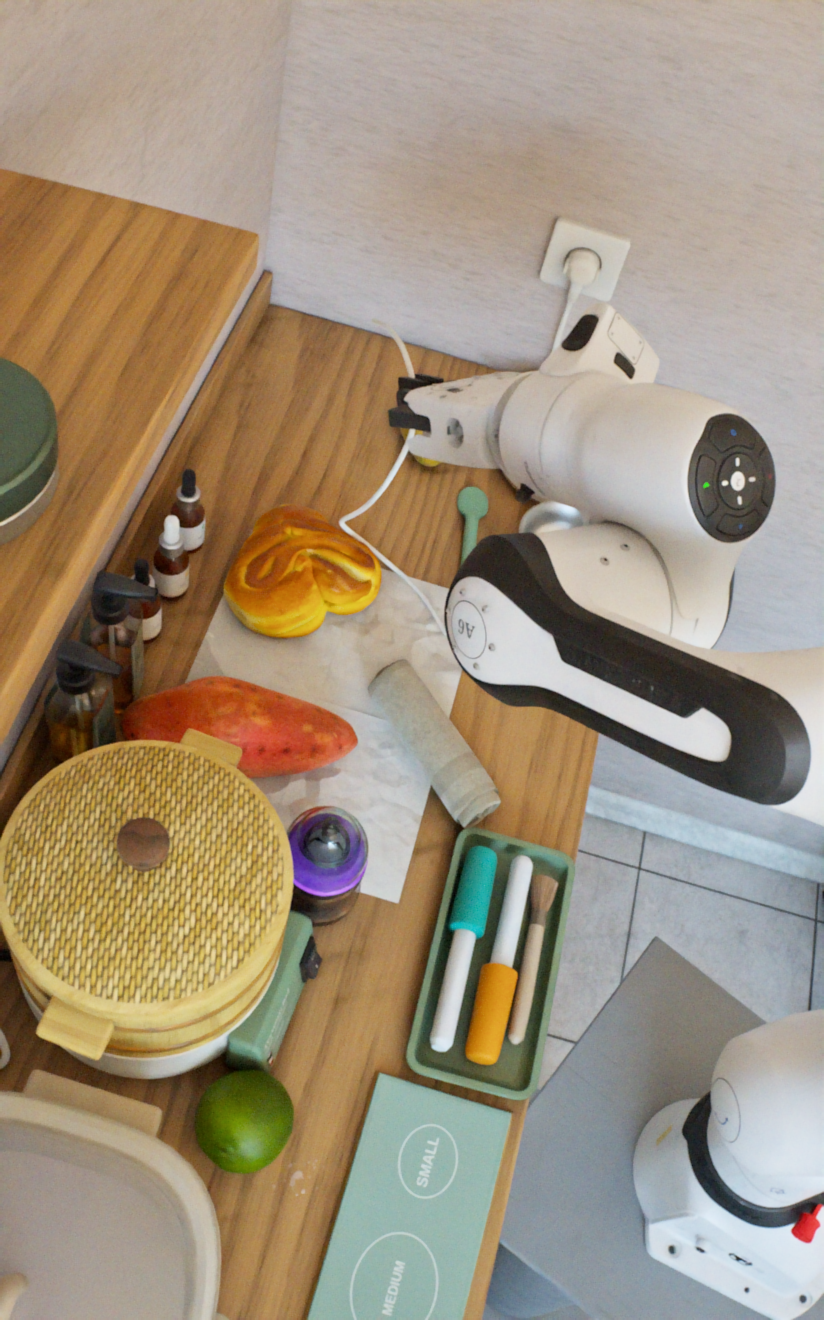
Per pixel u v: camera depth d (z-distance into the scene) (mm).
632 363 780
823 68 1006
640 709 607
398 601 1170
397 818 1039
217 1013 773
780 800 564
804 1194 875
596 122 1112
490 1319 1576
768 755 552
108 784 799
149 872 765
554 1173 1047
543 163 1162
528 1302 1455
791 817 1966
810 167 1087
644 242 1205
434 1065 919
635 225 1191
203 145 971
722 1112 761
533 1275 1366
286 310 1386
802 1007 1925
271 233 1313
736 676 569
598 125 1114
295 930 885
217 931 755
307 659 1116
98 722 941
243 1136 806
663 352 1309
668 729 596
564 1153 1059
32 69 616
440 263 1291
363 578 1136
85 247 536
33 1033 887
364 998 945
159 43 788
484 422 797
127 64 746
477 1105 904
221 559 1167
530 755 1097
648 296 1256
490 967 945
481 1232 850
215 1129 811
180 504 1109
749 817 1997
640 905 1987
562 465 730
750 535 668
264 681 1096
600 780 2022
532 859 1031
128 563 1121
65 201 553
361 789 1049
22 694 419
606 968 1914
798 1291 1006
